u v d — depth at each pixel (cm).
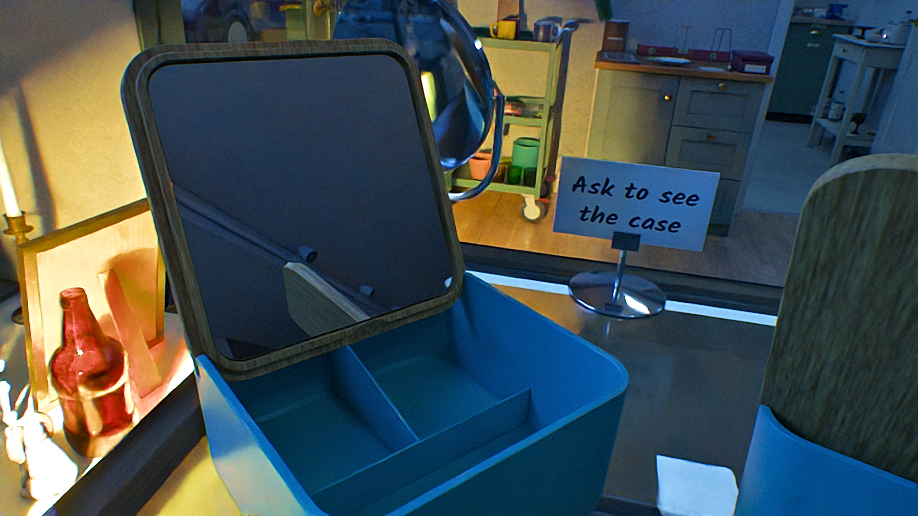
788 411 30.7
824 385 28.0
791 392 29.6
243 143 34.9
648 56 311.2
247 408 38.7
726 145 296.0
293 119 36.7
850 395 27.5
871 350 25.1
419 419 40.3
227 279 33.8
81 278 89.4
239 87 35.0
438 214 42.1
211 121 34.0
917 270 21.5
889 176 19.8
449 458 36.8
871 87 471.7
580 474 31.7
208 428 34.5
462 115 48.2
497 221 319.7
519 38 316.4
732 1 307.6
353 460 36.8
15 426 75.8
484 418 37.5
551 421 38.6
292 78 36.9
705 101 290.3
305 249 36.5
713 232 317.9
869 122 479.6
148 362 98.7
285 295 35.6
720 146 296.7
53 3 123.3
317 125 37.6
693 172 52.4
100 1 134.6
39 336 86.6
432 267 41.5
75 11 128.6
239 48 35.3
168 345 111.0
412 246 40.8
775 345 28.0
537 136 354.8
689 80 287.5
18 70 117.9
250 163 35.0
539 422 39.5
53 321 87.9
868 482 27.5
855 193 20.8
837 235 22.3
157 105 32.5
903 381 25.3
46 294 85.0
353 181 38.7
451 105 48.3
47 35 123.0
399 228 40.3
